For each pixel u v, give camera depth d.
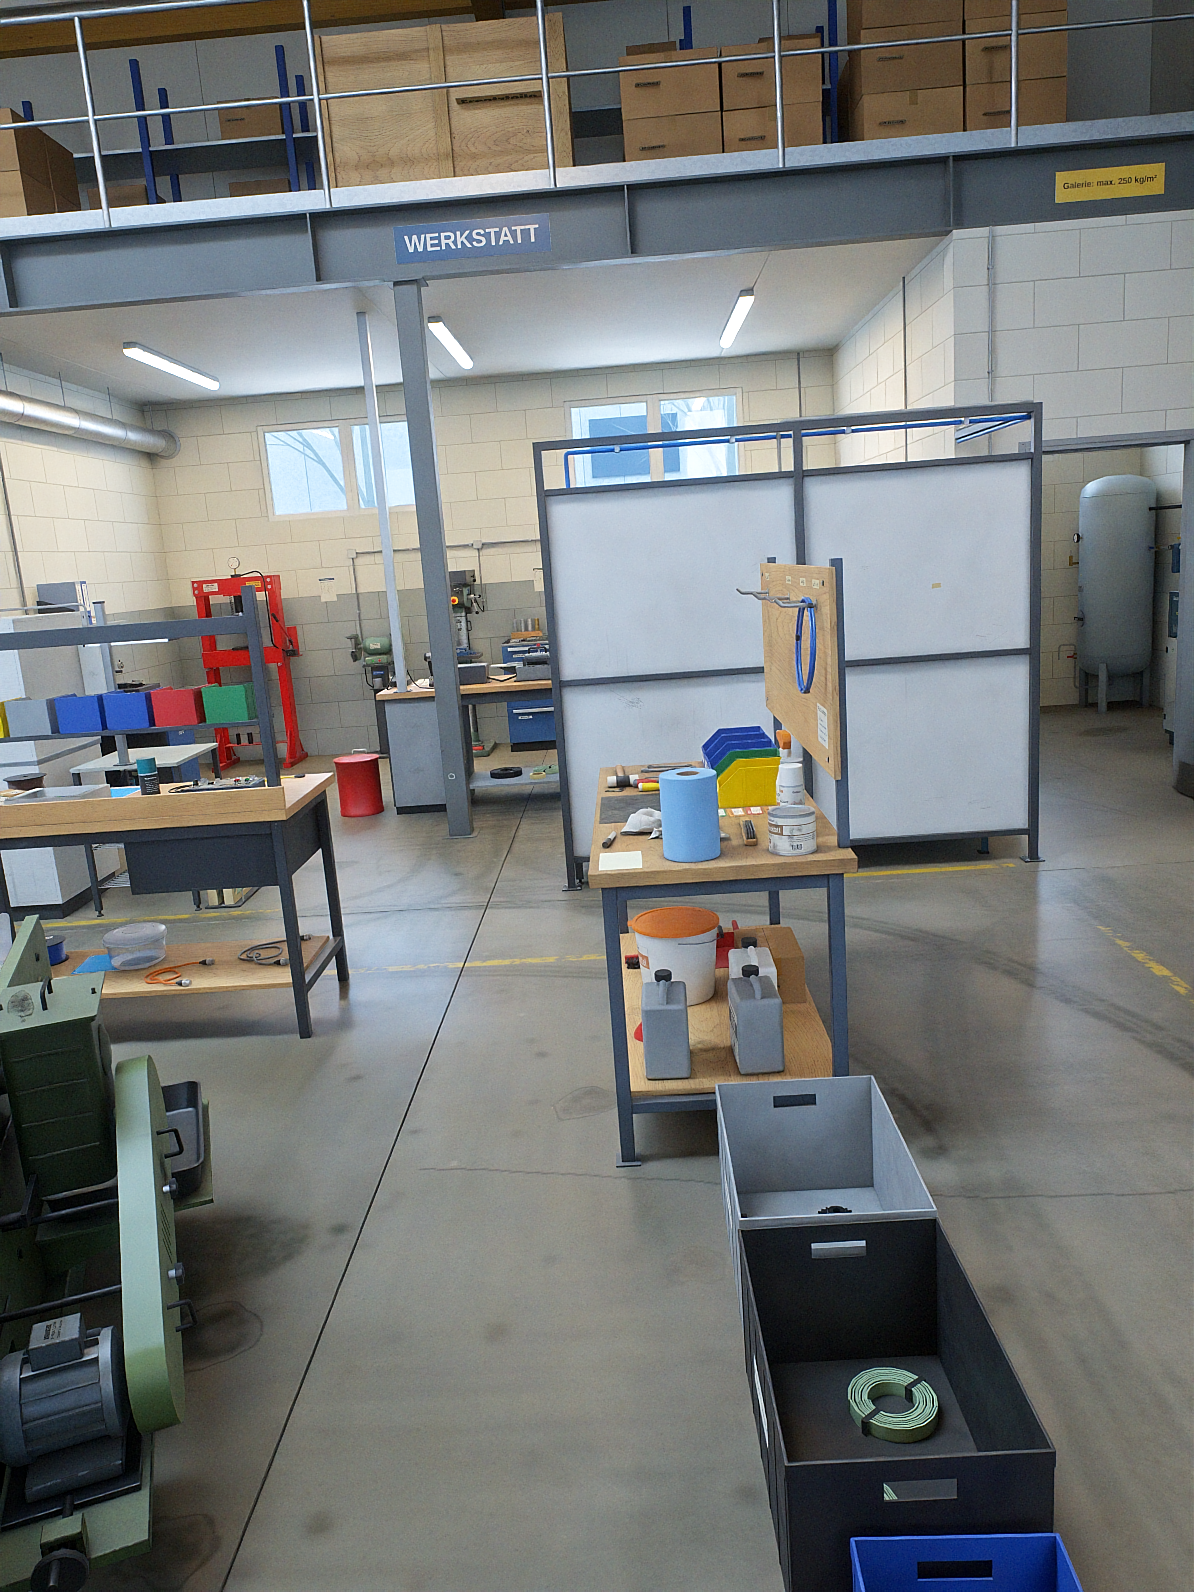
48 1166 2.222
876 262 6.847
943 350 6.569
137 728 3.916
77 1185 2.247
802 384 9.924
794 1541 1.703
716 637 5.512
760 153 6.226
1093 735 8.844
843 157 6.219
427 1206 3.000
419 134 6.624
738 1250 2.394
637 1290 2.594
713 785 2.950
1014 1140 3.107
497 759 9.778
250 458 10.191
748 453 10.059
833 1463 1.672
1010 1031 3.779
